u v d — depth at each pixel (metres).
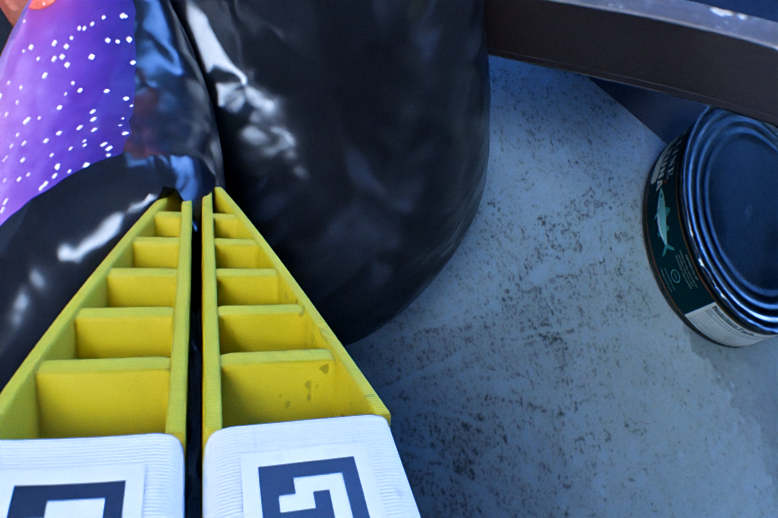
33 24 0.160
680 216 0.240
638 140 0.279
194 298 0.125
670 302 0.258
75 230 0.117
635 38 0.153
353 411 0.074
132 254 0.101
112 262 0.092
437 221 0.183
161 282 0.092
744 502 0.246
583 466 0.238
